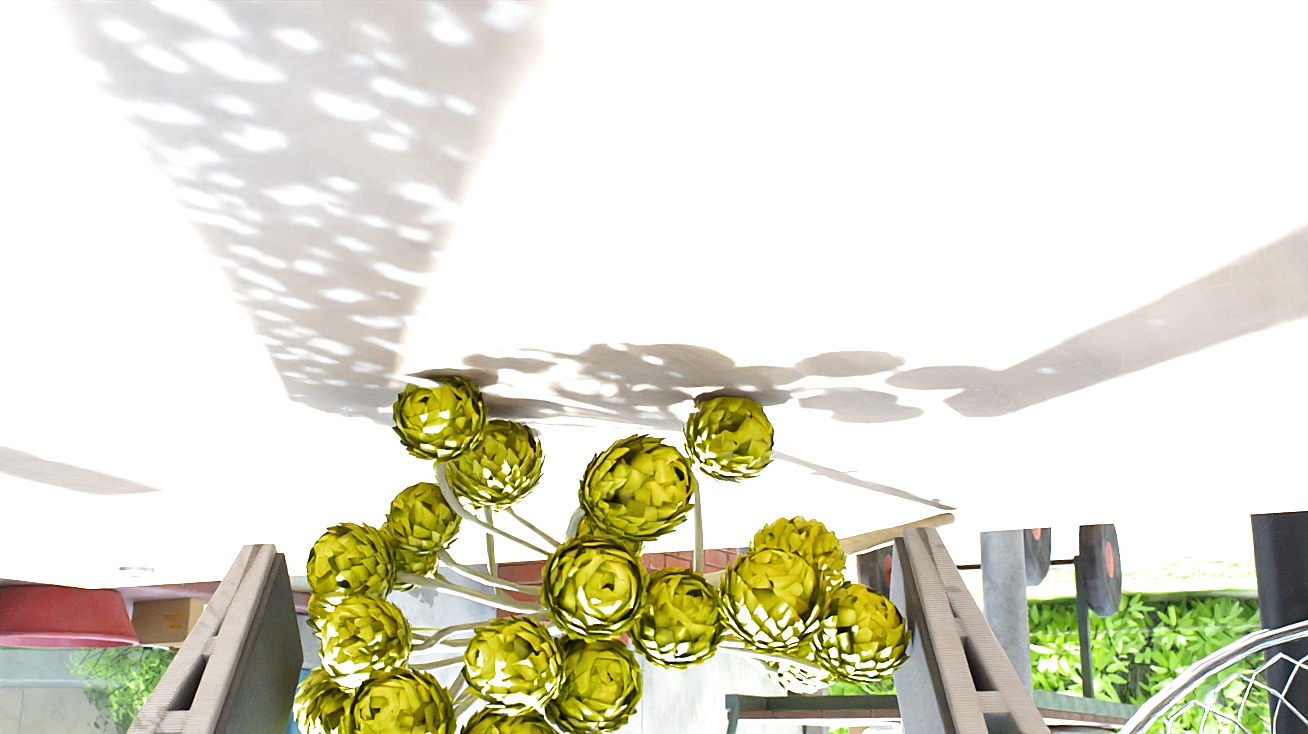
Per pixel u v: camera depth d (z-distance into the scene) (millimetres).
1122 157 107
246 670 164
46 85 96
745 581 162
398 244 126
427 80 95
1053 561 5282
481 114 100
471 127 102
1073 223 121
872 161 108
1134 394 177
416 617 5019
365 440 204
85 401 182
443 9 86
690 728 6692
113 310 145
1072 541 6179
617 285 137
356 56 92
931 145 105
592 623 158
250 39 90
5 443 206
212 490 242
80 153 107
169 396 179
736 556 6056
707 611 167
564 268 132
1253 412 186
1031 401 181
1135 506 256
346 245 126
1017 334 152
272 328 151
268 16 87
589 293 139
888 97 98
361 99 98
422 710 160
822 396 178
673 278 135
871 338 154
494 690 158
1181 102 98
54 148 106
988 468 223
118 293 139
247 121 102
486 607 5390
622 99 98
